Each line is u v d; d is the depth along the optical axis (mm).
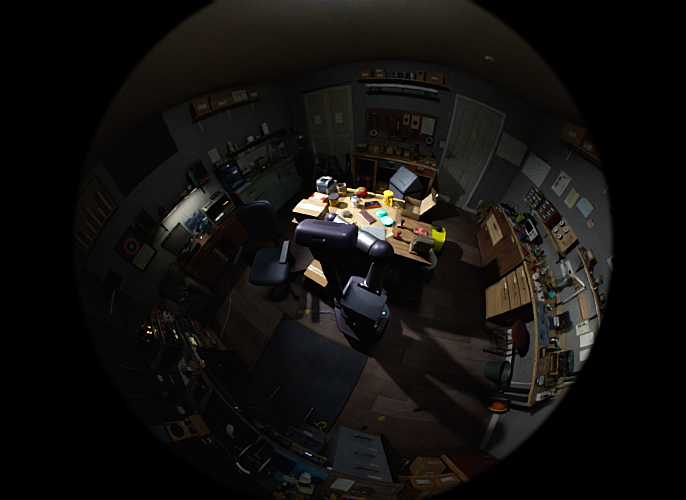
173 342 472
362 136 2199
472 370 735
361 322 567
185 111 621
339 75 1371
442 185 2208
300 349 1167
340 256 1473
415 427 500
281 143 2436
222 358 790
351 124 2094
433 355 983
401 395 783
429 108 1328
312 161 3065
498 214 1229
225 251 1895
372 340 1193
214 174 1472
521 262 722
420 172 1758
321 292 1519
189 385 311
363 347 1157
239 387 802
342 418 681
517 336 496
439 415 522
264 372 975
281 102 1893
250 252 2014
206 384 374
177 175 941
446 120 1335
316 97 1849
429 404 646
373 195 1228
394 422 592
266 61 670
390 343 1150
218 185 1603
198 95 619
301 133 2562
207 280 1437
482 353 813
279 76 1273
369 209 1107
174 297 993
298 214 1014
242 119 1451
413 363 978
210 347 825
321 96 1812
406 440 409
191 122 785
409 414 623
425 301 1370
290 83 1628
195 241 1279
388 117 1721
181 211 1149
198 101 630
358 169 2795
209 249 1421
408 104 1429
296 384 922
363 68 1179
